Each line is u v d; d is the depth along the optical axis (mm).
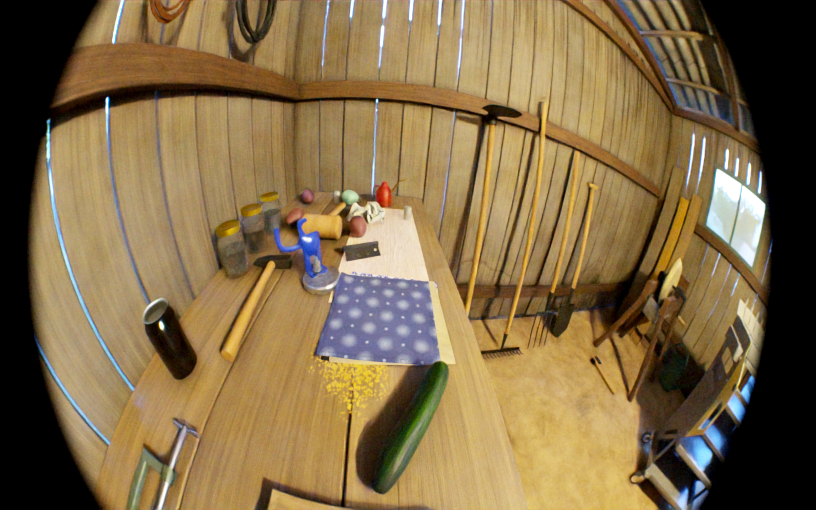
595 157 1091
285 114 906
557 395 1087
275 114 809
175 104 277
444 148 1126
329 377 312
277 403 257
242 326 335
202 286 467
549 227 1352
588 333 1536
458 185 1217
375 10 790
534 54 875
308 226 648
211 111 418
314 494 169
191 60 250
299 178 1149
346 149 1104
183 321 320
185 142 347
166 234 326
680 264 706
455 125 1074
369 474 202
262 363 306
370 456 222
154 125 232
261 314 394
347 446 242
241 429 207
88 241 100
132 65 101
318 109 1001
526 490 649
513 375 1256
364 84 934
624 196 1252
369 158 1132
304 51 855
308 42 836
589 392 1050
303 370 314
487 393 306
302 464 197
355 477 196
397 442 211
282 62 751
